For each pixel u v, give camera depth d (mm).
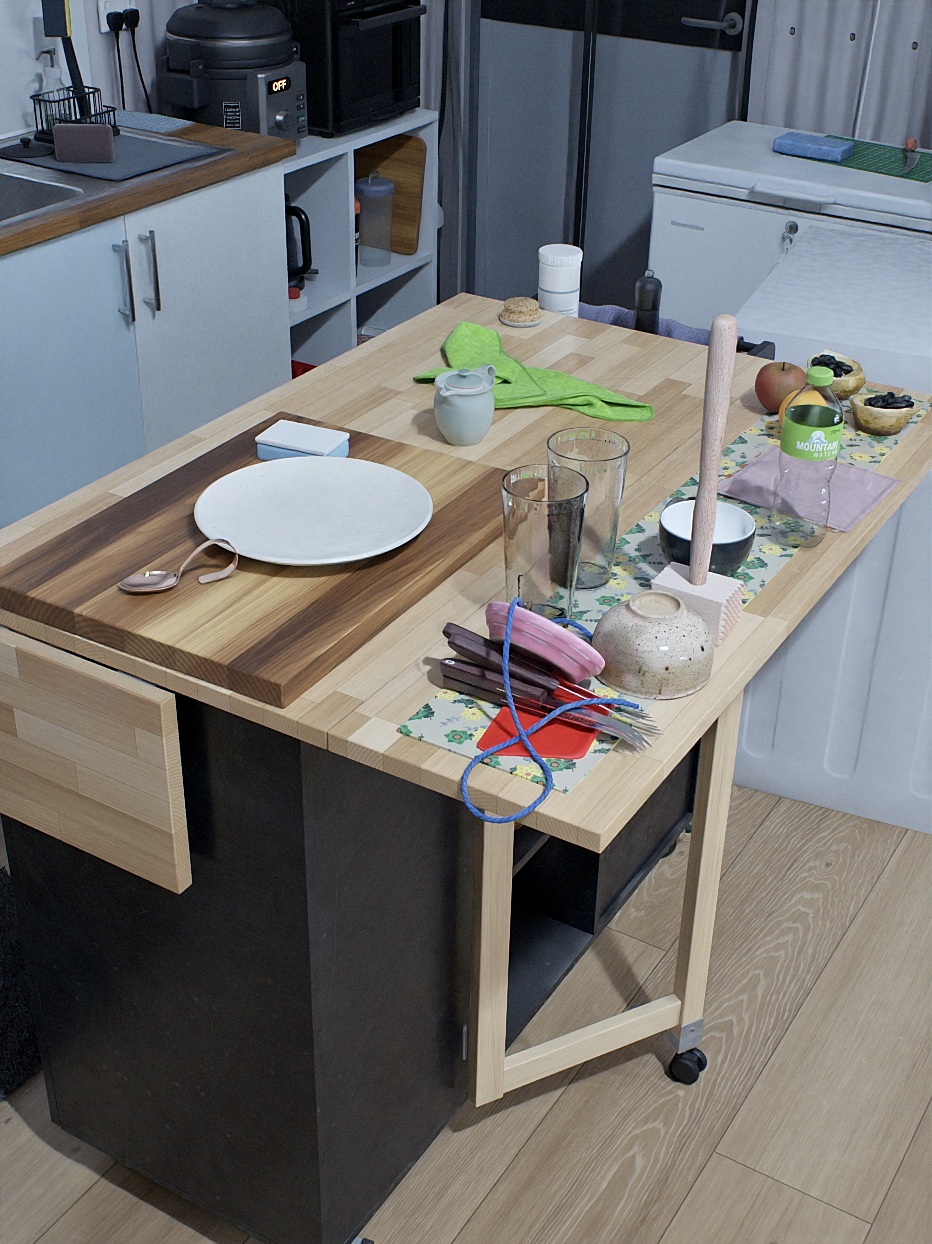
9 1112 2220
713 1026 2392
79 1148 2168
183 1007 1817
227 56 3476
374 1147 1934
